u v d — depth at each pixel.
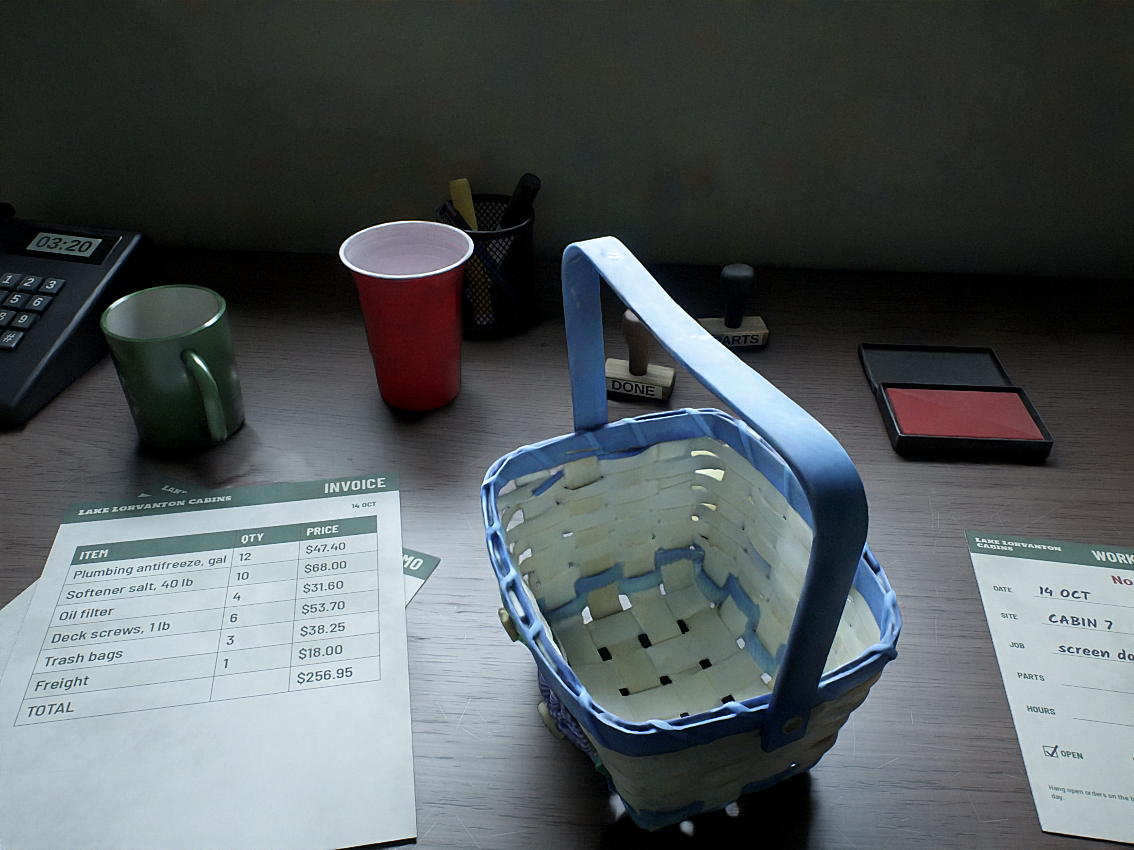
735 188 0.913
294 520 0.629
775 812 0.462
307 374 0.777
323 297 0.884
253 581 0.583
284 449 0.694
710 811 0.448
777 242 0.942
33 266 0.799
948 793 0.471
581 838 0.450
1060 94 0.847
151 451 0.691
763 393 0.336
